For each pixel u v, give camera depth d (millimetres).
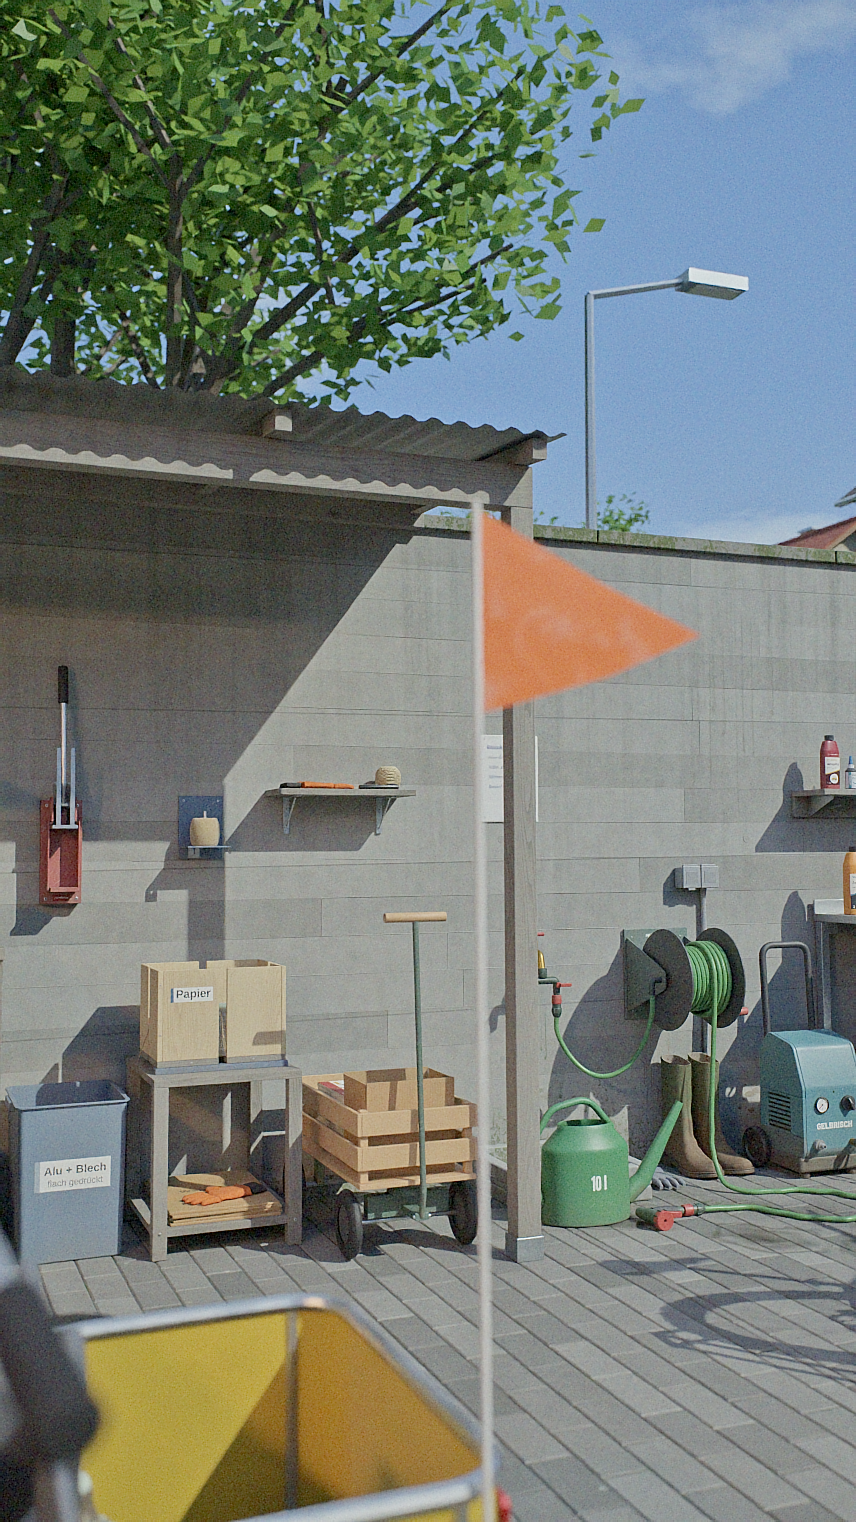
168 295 11623
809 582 5230
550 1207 4013
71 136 10764
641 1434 2603
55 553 4198
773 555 5144
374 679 4556
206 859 4314
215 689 4356
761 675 5124
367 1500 1264
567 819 4790
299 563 4484
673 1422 2655
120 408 3567
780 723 5143
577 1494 2367
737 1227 3999
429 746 4615
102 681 4227
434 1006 4566
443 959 4588
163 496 4280
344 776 4498
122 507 4283
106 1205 3748
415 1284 3486
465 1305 3328
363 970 4482
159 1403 1769
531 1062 3713
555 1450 2534
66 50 10053
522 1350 3032
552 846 4763
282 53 10090
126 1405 1754
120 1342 1753
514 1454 2527
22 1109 3671
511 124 11492
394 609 4597
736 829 5044
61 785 4081
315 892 4438
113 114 11563
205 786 4326
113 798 4218
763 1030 5035
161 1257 3700
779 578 5180
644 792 4911
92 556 4239
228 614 4386
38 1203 3683
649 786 4920
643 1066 4843
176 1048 3834
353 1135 3816
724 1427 2641
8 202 11397
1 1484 1221
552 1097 4705
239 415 3576
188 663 4330
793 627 5190
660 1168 4660
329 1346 1824
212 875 4317
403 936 4541
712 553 5064
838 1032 5155
